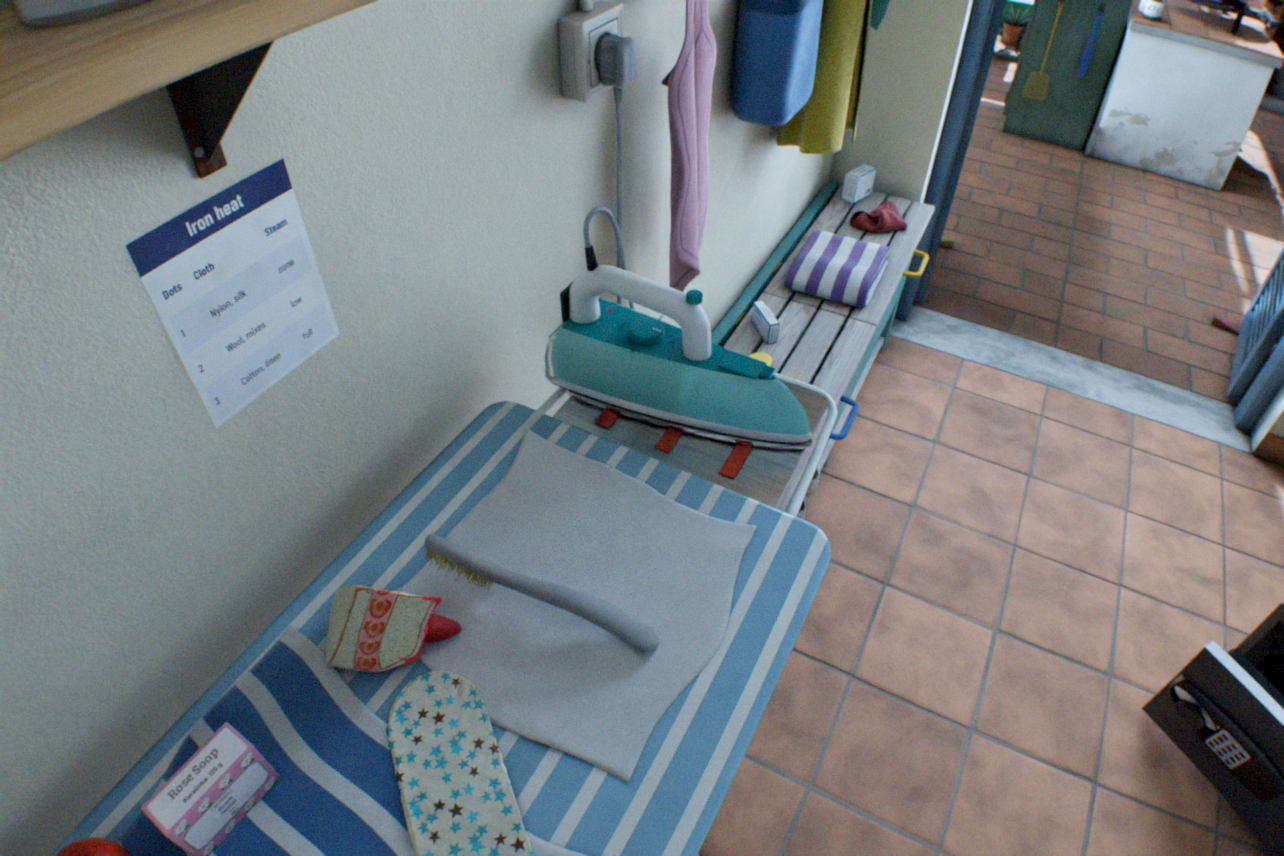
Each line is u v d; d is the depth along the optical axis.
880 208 1.896
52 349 0.413
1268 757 1.109
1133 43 2.890
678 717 0.558
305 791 0.515
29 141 0.229
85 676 0.498
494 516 0.702
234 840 0.488
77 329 0.424
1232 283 2.502
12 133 0.223
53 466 0.435
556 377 0.834
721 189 1.333
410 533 0.690
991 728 1.384
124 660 0.527
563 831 0.498
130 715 0.545
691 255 1.058
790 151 1.645
